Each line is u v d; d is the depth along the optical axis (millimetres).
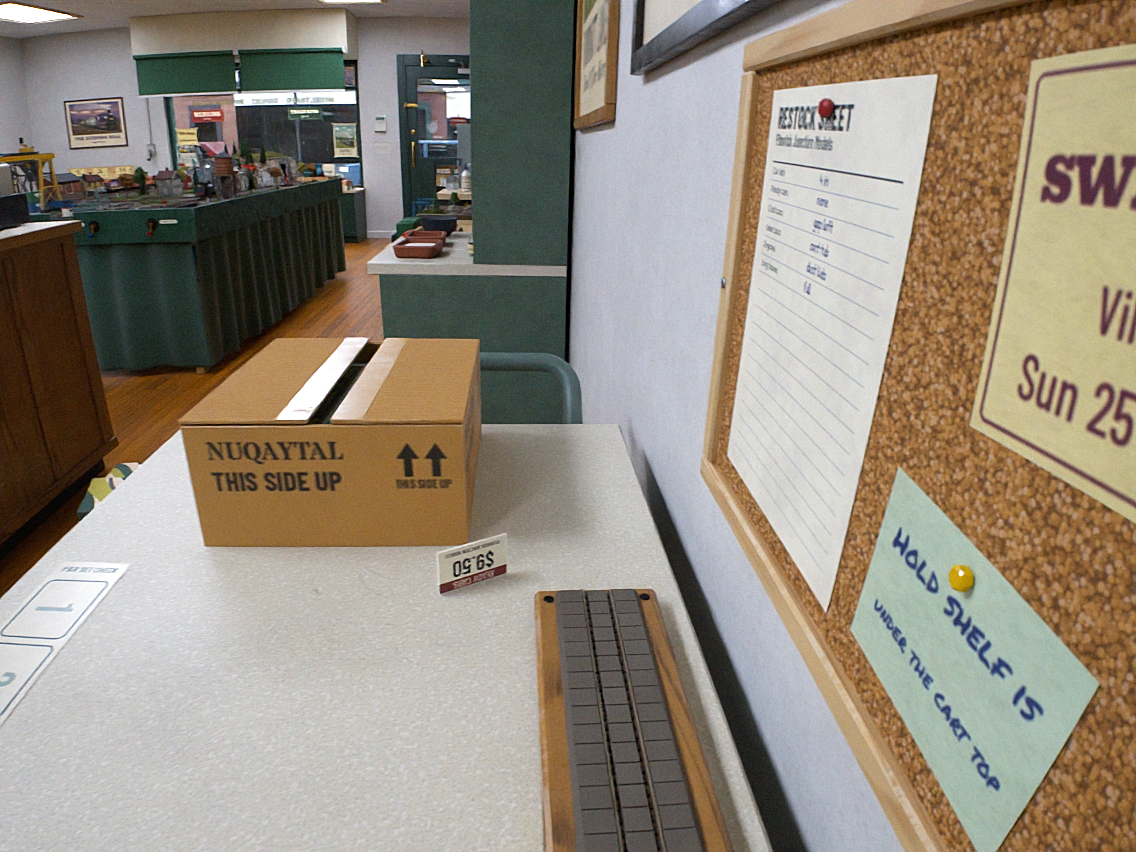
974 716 183
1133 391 132
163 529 503
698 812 283
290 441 459
